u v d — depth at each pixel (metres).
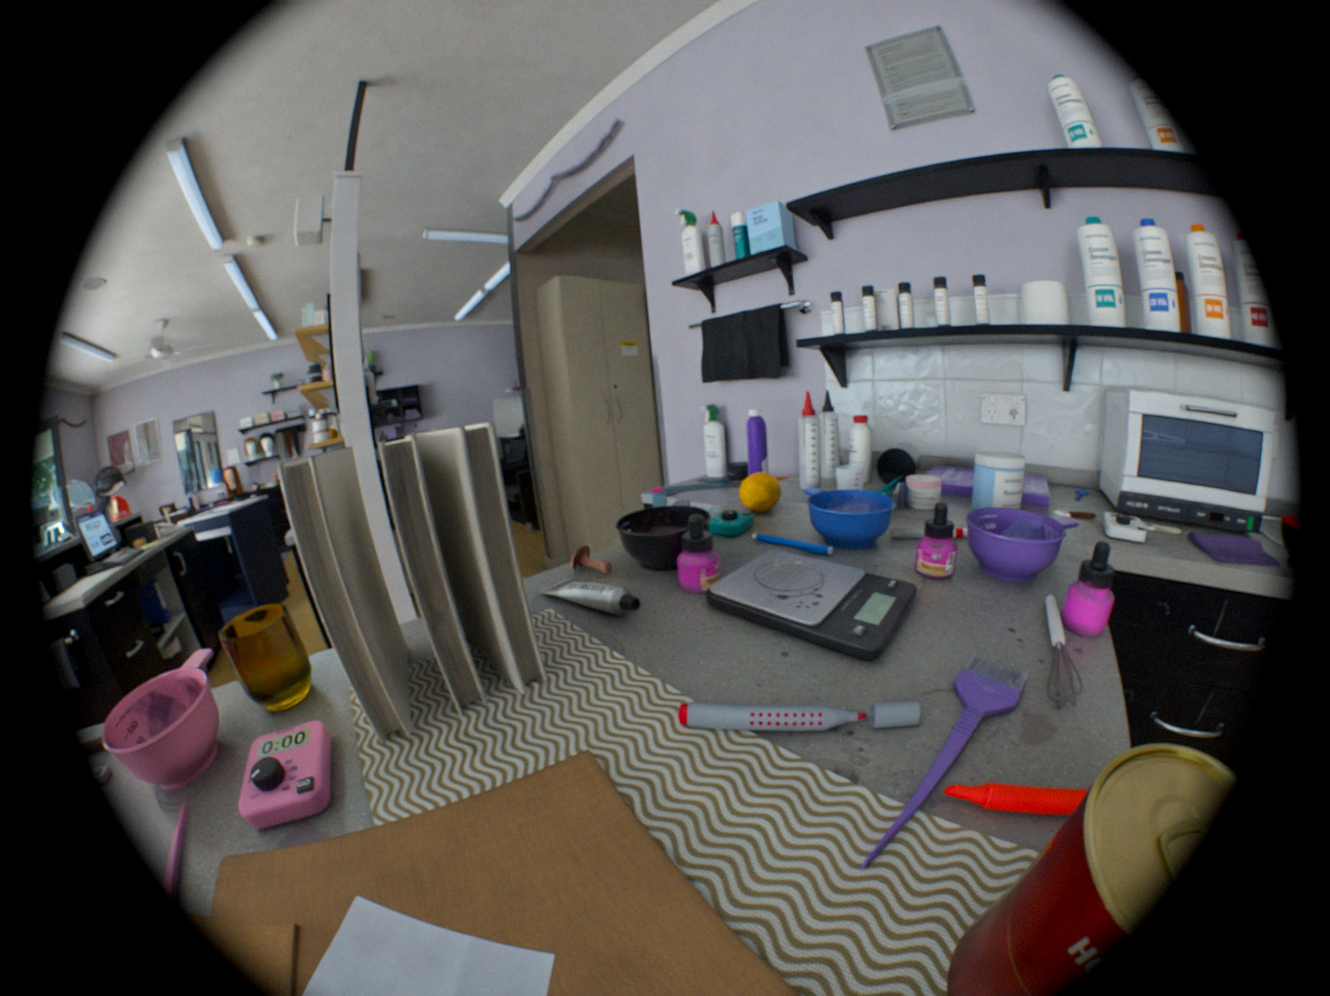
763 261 1.044
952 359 0.827
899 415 0.969
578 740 0.248
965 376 0.814
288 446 3.808
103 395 1.753
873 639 0.299
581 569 0.552
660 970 0.099
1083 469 0.639
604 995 0.087
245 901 0.074
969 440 0.844
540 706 0.283
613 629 0.394
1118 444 0.472
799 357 1.149
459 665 0.275
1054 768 0.146
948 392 0.856
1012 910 0.059
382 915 0.105
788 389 1.205
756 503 0.695
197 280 1.497
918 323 0.864
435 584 0.260
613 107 1.370
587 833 0.172
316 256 2.107
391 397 4.778
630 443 2.785
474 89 1.121
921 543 0.420
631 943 0.111
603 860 0.156
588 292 2.384
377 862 0.134
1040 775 0.146
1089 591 0.242
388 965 0.079
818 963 0.094
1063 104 0.328
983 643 0.281
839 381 1.040
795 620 0.342
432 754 0.228
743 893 0.136
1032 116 0.446
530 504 3.775
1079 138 0.343
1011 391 0.737
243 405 3.347
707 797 0.196
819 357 1.101
